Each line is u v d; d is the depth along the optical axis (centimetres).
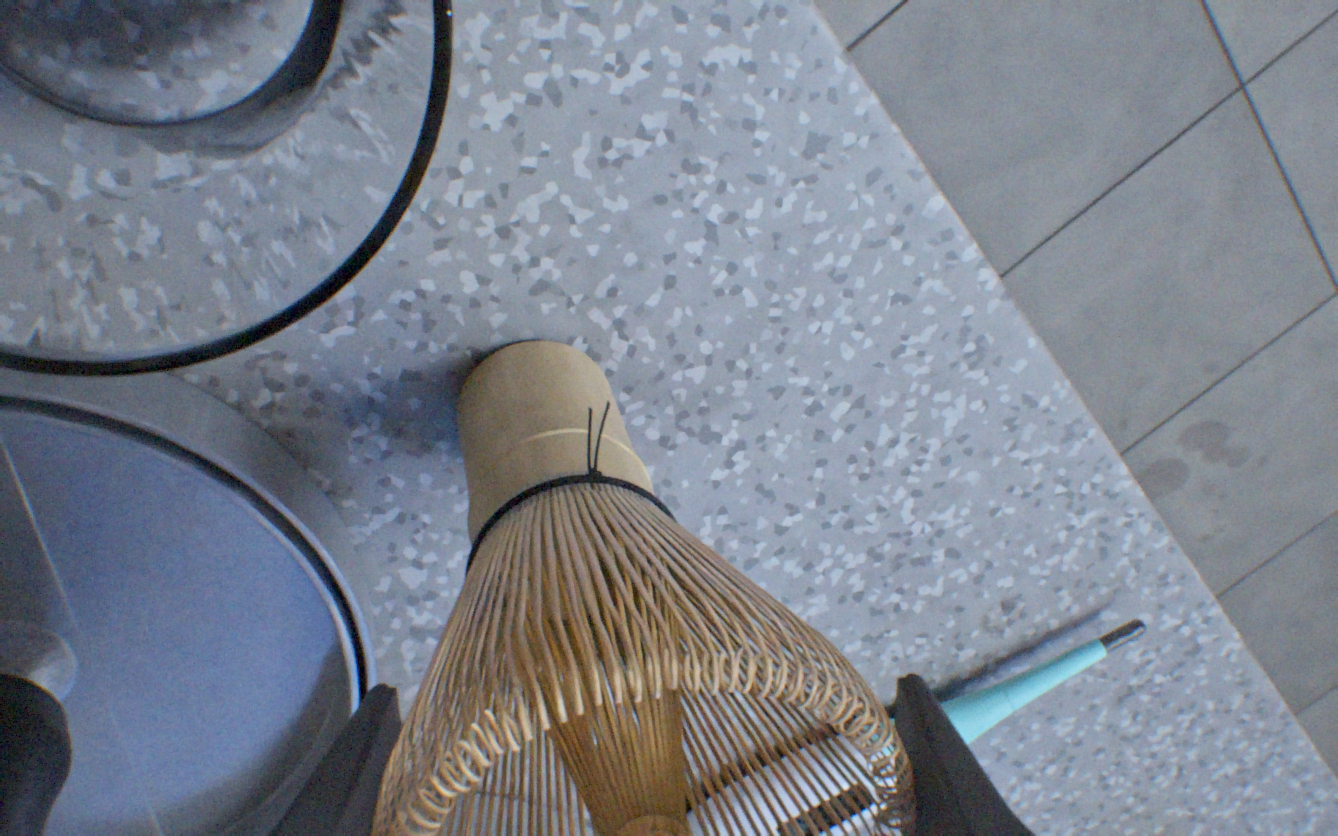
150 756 24.3
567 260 21.9
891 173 22.5
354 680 22.7
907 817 15.3
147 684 23.4
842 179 22.3
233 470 20.3
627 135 21.0
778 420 24.6
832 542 26.4
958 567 27.6
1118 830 33.6
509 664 13.0
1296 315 140.6
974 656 29.1
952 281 23.9
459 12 19.5
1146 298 134.8
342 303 21.4
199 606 22.8
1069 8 116.5
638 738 18.8
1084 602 29.0
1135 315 135.6
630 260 22.2
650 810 14.4
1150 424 143.8
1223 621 30.4
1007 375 25.2
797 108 21.5
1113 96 122.0
